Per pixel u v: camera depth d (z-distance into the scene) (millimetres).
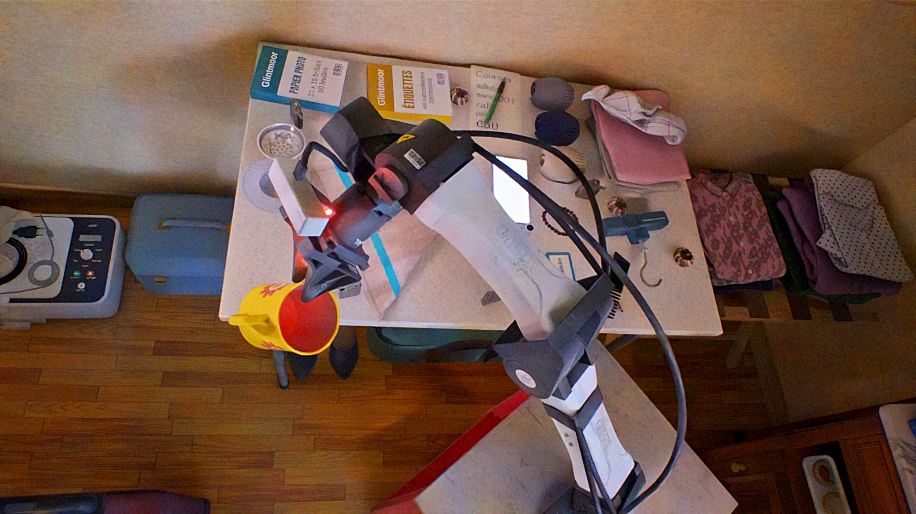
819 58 1198
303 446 1456
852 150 1518
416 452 1512
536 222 1036
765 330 1844
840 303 1407
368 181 611
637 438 916
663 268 1056
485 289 955
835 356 1584
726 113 1357
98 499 869
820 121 1398
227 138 1368
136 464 1353
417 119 1069
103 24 1042
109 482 1325
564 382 605
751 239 1312
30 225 1390
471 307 936
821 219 1332
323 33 1088
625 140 1109
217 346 1512
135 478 1340
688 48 1160
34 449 1317
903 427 1052
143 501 893
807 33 1132
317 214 546
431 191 530
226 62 1144
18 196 1533
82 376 1407
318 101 1012
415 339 1426
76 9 1008
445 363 1634
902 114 1382
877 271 1282
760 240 1312
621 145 1099
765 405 1811
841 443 1167
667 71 1220
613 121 1123
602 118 1114
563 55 1166
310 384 1525
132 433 1379
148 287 1480
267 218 921
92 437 1356
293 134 985
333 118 592
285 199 562
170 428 1403
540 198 527
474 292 949
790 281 1366
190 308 1538
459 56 1158
